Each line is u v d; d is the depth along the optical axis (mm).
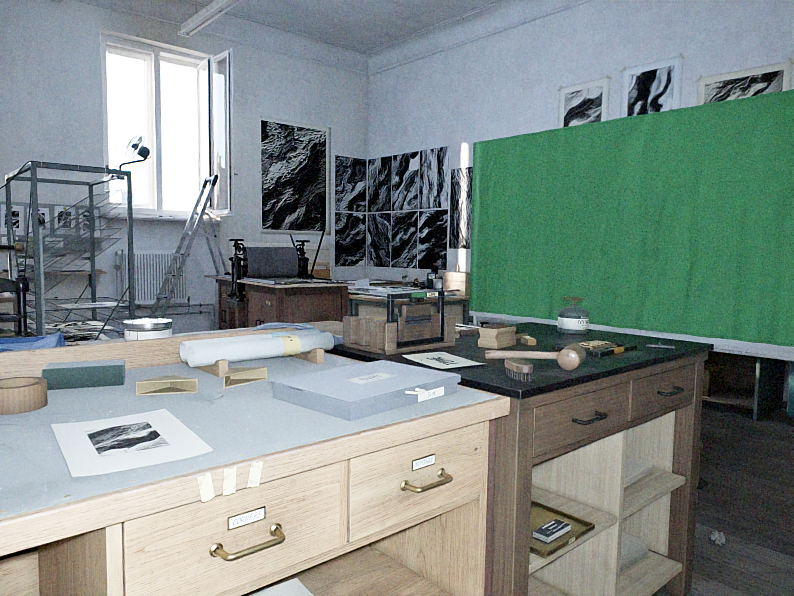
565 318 2242
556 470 1882
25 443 922
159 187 6691
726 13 4857
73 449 889
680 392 1842
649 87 5360
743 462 3433
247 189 7269
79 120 5999
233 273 5657
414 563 1454
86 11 5972
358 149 8344
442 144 7337
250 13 6762
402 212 7945
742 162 2428
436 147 7417
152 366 1529
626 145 2778
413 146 7731
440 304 1903
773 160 2338
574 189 2999
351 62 8109
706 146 2515
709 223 2518
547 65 6156
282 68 7469
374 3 6444
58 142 5890
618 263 2827
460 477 1226
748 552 2395
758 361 4245
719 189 2487
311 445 933
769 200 2353
